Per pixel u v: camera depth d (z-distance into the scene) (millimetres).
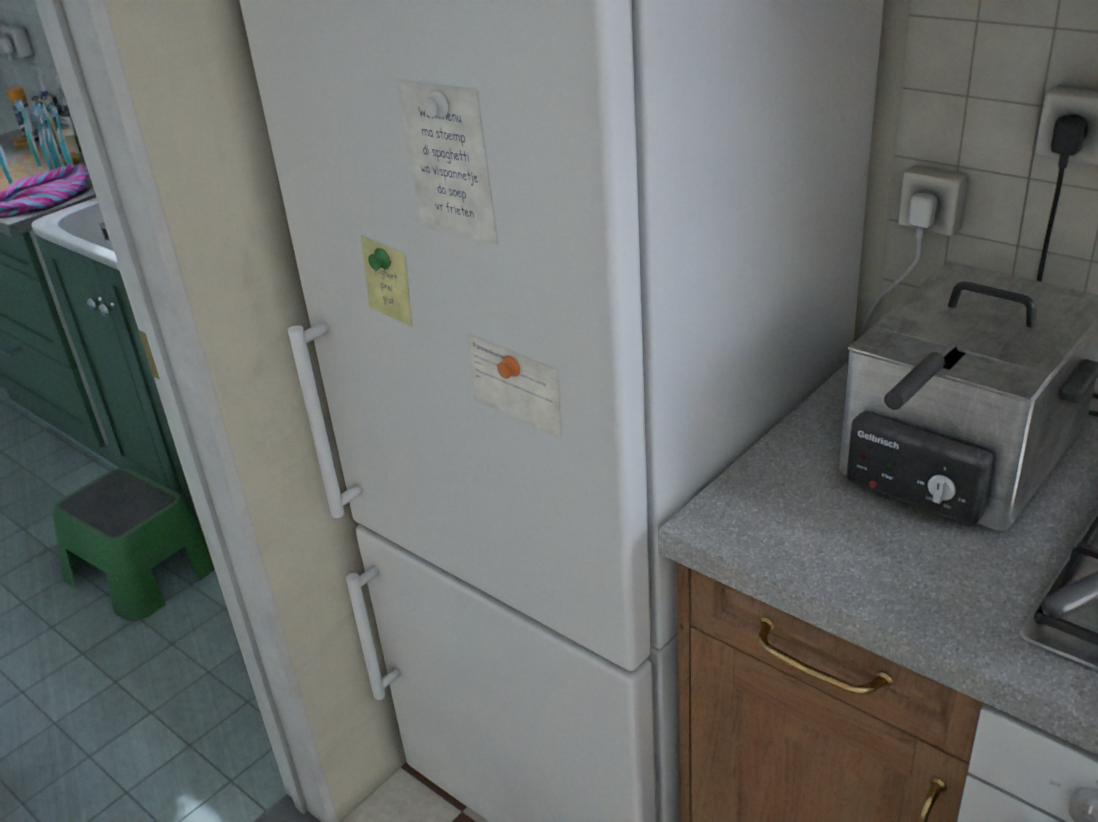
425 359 1448
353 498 1729
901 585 1231
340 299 1519
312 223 1478
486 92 1144
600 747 1614
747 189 1306
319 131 1371
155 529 2624
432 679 1888
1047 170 1434
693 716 1553
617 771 1613
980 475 1220
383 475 1669
